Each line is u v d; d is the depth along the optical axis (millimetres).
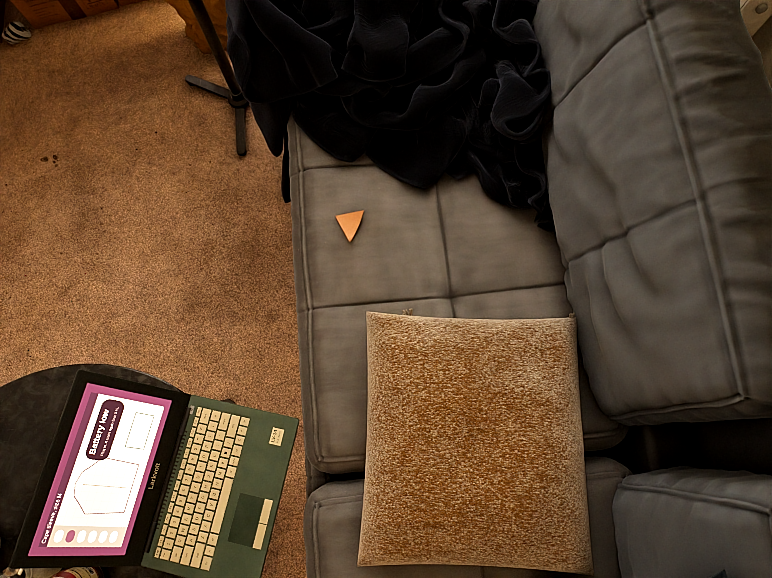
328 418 998
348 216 1092
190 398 1038
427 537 845
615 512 896
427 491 850
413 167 1126
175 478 1000
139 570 971
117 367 1070
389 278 1074
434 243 1102
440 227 1118
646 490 825
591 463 995
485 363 900
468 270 1082
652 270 754
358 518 946
